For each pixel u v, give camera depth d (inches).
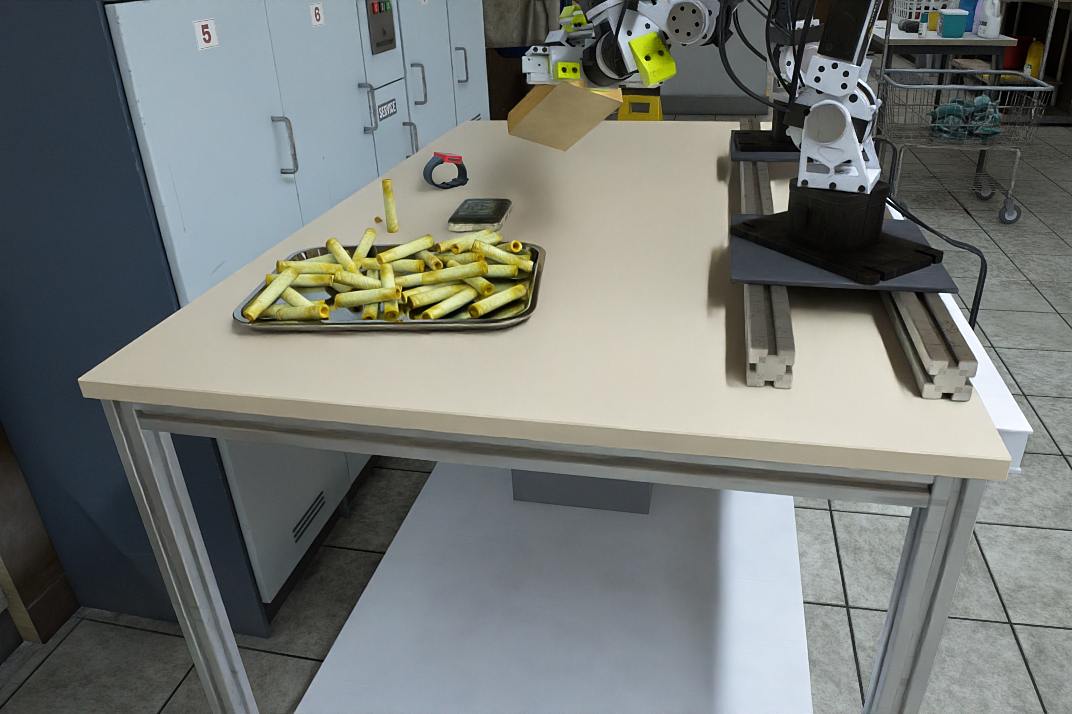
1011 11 283.73
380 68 75.35
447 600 53.47
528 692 46.40
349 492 78.06
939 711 53.76
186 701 57.30
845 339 30.89
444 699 46.18
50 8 41.59
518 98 208.76
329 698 46.50
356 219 48.08
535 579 54.95
